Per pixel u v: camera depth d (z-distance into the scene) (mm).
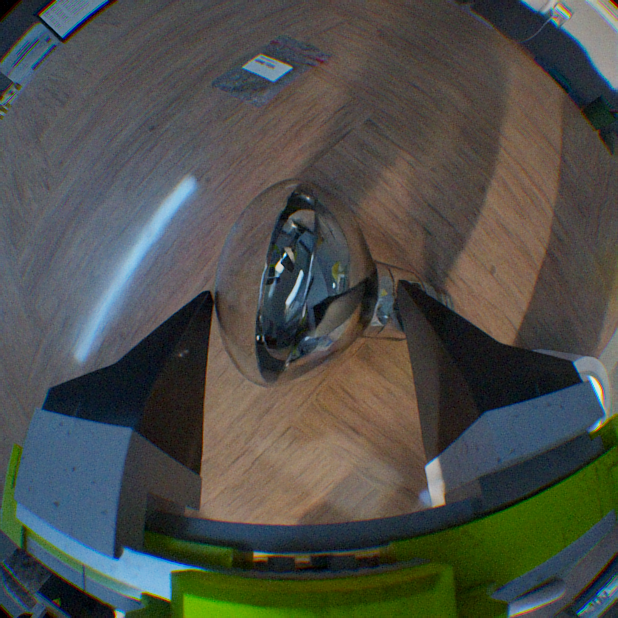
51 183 140
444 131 149
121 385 55
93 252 143
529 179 151
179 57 142
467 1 288
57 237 141
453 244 150
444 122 149
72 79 136
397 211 149
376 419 150
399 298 100
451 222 150
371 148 148
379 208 148
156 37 140
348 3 145
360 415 150
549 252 152
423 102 148
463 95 149
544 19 215
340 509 150
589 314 155
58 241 142
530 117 151
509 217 151
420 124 148
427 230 149
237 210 146
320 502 150
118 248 144
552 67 336
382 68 147
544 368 53
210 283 146
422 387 79
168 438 58
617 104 250
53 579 92
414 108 148
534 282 152
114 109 141
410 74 148
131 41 138
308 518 150
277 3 143
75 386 53
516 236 151
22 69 222
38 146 138
